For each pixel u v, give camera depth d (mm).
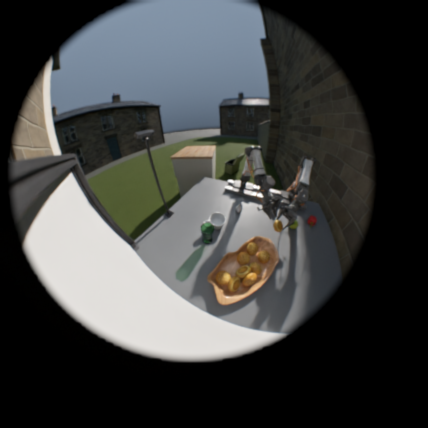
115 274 104
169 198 1987
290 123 1401
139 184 2647
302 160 385
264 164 3008
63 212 76
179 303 165
